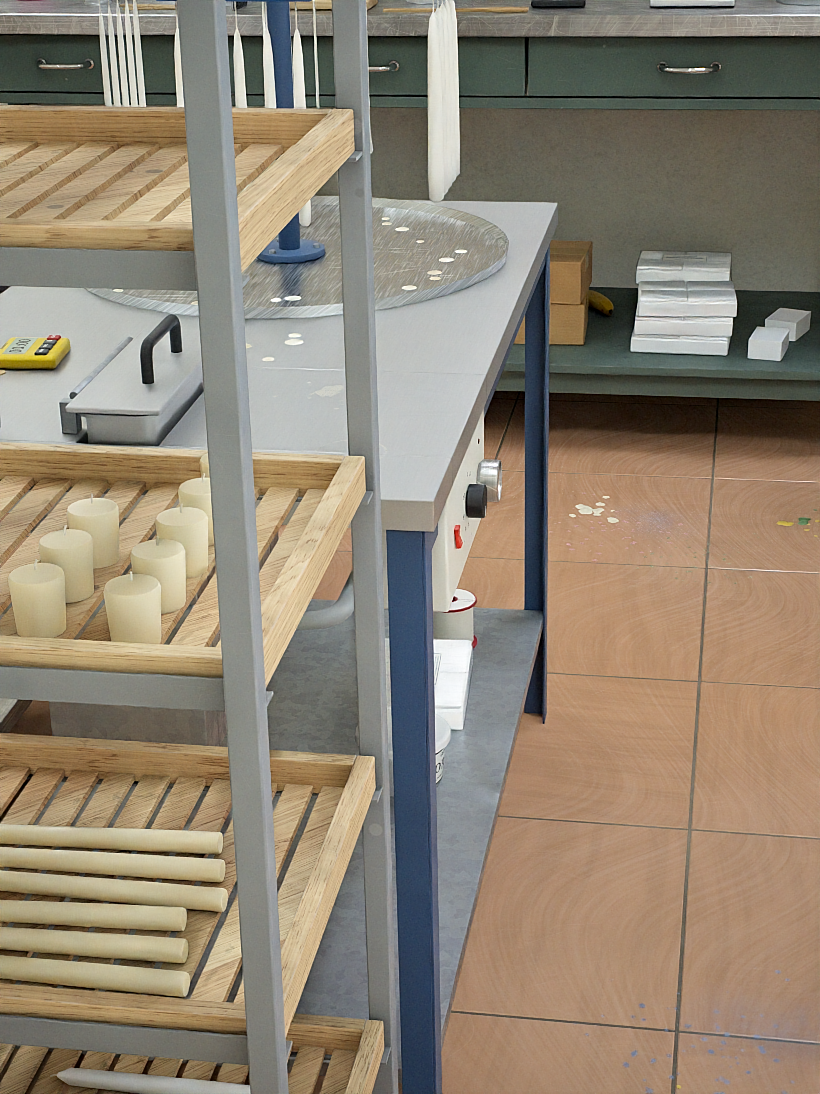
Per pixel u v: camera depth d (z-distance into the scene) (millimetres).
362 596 1600
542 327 2746
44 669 1233
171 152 1422
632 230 4453
